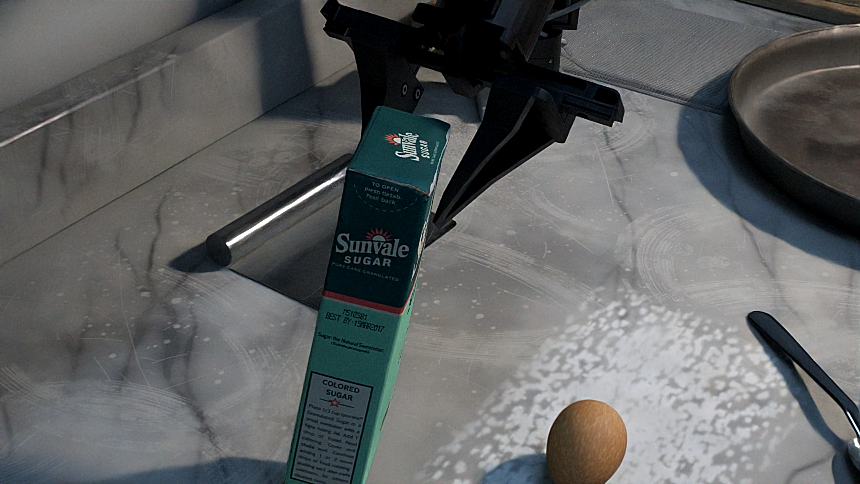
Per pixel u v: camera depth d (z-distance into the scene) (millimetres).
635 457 685
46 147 833
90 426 697
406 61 630
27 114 834
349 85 1093
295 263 843
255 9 1006
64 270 831
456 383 738
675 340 779
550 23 1008
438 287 825
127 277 826
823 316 806
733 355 768
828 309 813
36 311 790
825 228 902
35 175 833
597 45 1155
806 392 738
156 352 757
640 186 949
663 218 909
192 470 668
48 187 847
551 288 827
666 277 841
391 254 529
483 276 837
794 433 706
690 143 1013
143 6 930
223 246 829
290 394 725
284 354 758
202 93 958
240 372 742
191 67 937
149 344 763
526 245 872
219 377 737
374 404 563
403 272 533
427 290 821
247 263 842
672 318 800
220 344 765
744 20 1249
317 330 550
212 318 788
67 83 877
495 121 592
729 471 677
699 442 697
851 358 768
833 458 688
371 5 1128
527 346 771
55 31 862
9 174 812
